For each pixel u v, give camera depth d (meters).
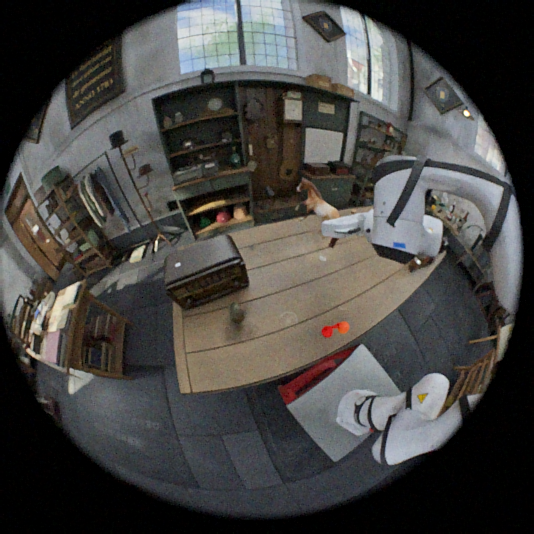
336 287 0.584
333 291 0.574
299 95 1.067
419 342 0.811
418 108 0.916
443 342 0.667
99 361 0.635
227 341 0.472
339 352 0.652
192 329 0.501
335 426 0.277
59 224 0.980
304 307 0.541
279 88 1.083
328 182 1.920
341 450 0.186
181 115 1.014
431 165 0.087
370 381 0.372
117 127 0.839
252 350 0.448
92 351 0.613
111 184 1.298
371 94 1.179
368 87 1.091
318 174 1.854
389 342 0.925
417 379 0.573
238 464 0.379
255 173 1.923
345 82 1.007
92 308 1.258
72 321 0.437
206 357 0.432
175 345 0.455
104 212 1.220
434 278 1.236
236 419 0.685
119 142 0.832
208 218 2.102
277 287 0.610
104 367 0.613
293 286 0.607
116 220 1.679
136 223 1.875
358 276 0.608
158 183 1.620
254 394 0.828
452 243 1.485
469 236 0.993
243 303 0.571
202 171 1.486
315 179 1.842
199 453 0.423
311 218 0.922
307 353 0.426
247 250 0.762
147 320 1.236
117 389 0.670
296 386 0.705
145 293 1.459
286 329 0.491
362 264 0.651
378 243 0.191
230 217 2.116
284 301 0.565
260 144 1.629
